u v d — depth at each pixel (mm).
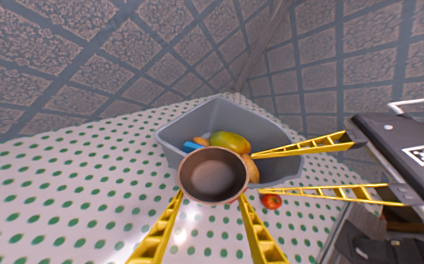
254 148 576
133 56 461
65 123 530
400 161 121
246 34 645
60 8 300
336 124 678
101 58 417
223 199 158
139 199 437
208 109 515
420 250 329
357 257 417
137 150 547
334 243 436
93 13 332
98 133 561
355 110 602
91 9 325
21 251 318
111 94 532
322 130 737
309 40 602
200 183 214
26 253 318
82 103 501
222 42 609
